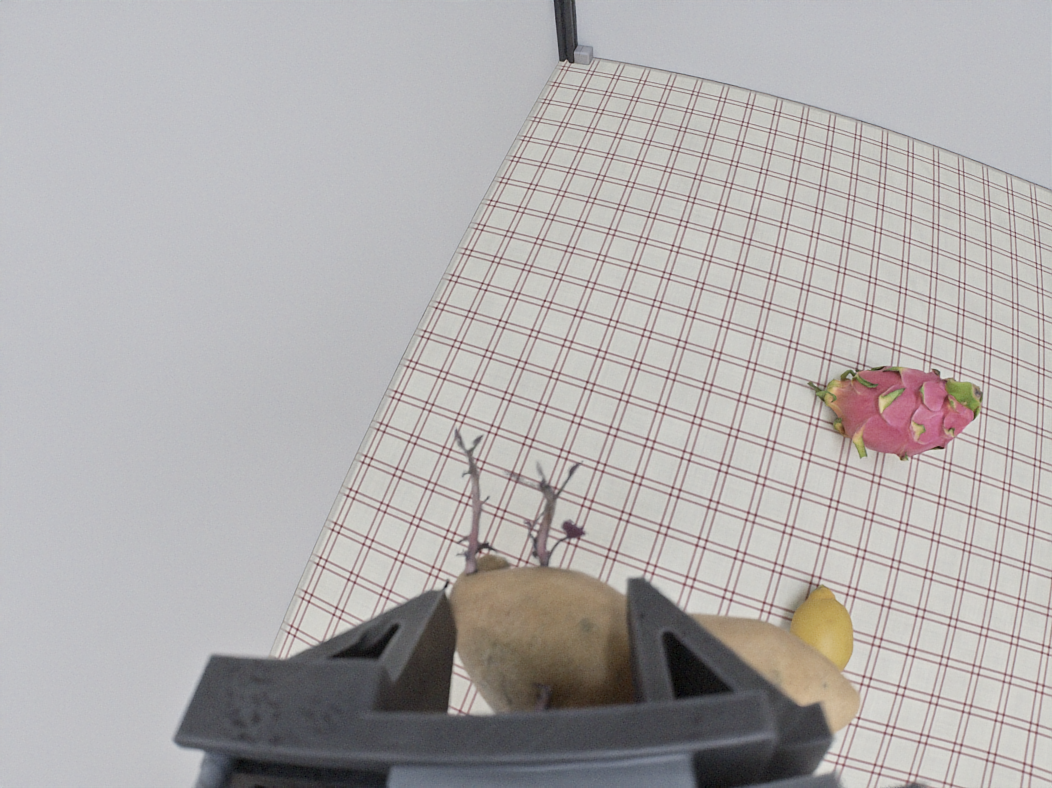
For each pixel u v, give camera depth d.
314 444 0.425
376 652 0.104
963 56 0.441
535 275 0.539
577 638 0.129
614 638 0.130
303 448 0.411
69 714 0.239
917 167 0.543
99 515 0.243
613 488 0.460
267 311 0.329
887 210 0.526
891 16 0.443
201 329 0.281
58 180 0.176
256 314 0.320
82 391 0.218
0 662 0.197
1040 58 0.406
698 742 0.064
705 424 0.470
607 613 0.136
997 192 0.522
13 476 0.191
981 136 0.508
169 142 0.221
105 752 0.268
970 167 0.537
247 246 0.295
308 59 0.283
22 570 0.202
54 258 0.186
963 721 0.357
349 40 0.308
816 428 0.457
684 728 0.066
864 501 0.431
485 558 0.167
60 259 0.189
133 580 0.274
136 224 0.220
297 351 0.370
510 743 0.067
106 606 0.257
